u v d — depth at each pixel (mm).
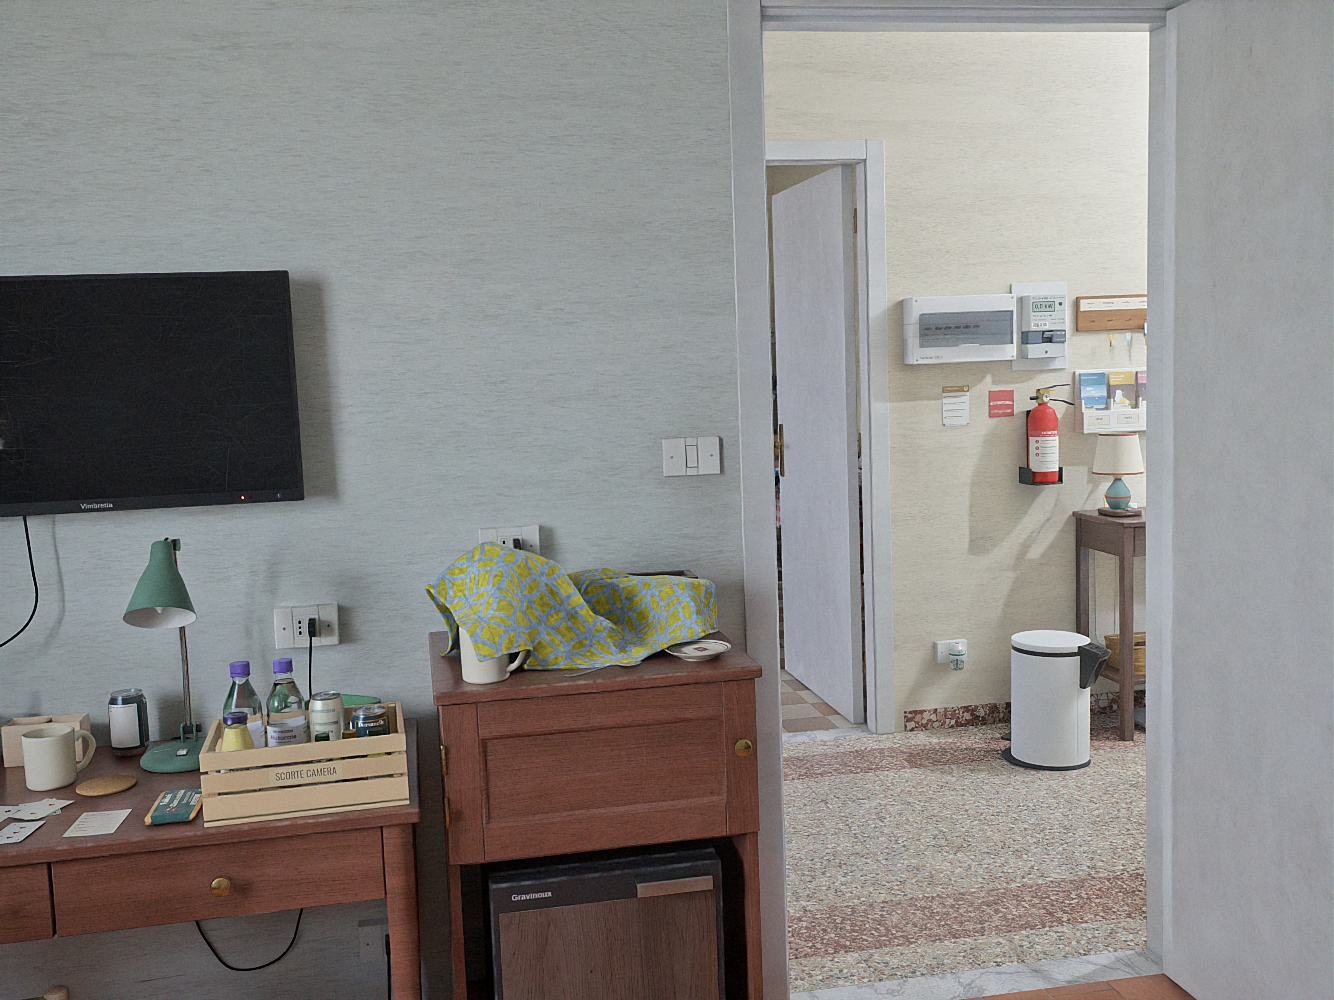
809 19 2667
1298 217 2384
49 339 2348
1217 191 2611
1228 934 2724
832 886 3529
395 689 2598
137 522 2474
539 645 2244
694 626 2348
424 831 2637
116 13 2381
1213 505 2681
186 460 2412
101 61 2384
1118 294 4901
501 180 2538
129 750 2397
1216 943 2767
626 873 2222
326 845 2051
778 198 5585
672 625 2380
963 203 4751
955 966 3055
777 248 5642
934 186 4724
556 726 2148
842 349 4880
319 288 2494
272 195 2461
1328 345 2326
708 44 2587
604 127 2565
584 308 2593
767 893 2779
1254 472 2546
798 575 5614
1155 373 2930
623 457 2638
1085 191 4835
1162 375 2904
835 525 5080
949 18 2722
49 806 2141
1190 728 2809
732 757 2211
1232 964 2717
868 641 4904
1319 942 2448
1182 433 2772
